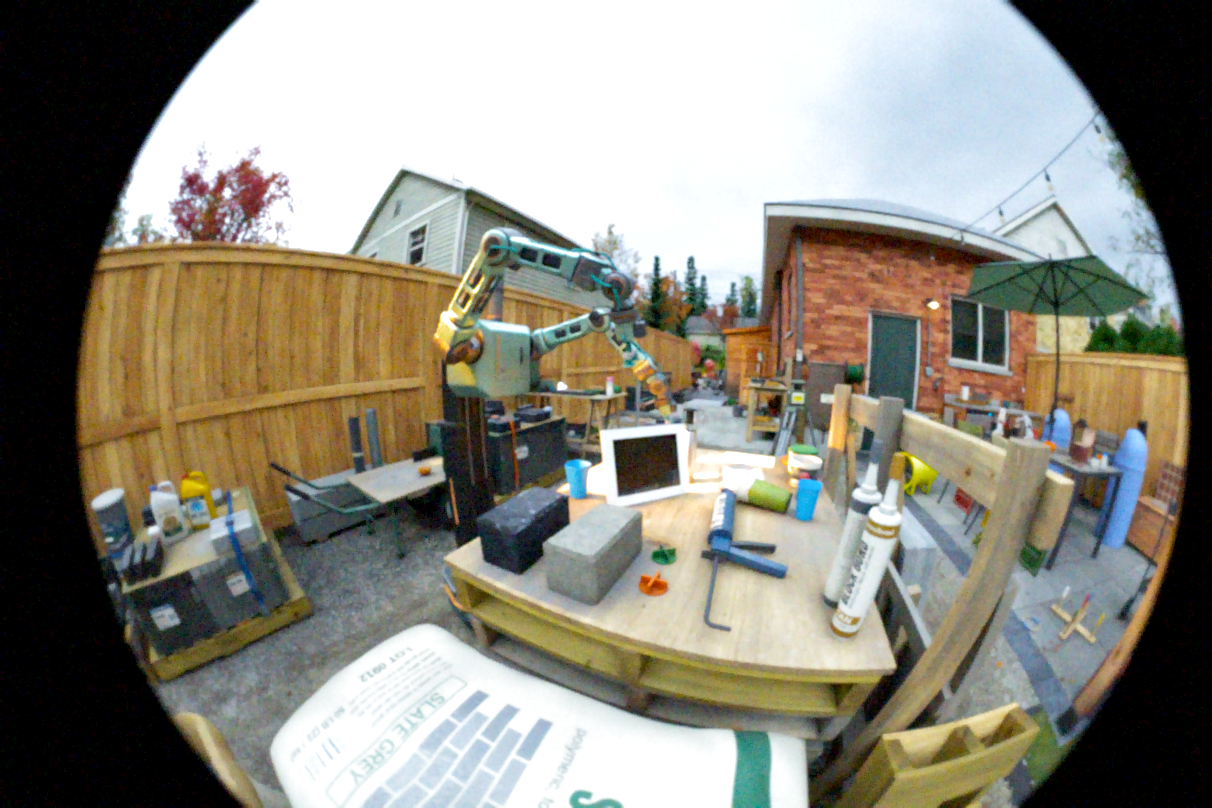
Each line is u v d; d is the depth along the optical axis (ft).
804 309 13.472
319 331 5.385
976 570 0.747
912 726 1.034
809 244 12.848
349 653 2.507
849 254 12.193
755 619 1.422
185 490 1.537
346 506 5.444
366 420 6.345
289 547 4.088
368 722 0.521
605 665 1.521
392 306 7.326
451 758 0.524
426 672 0.875
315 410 5.502
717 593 1.667
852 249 12.087
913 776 0.438
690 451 3.381
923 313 11.173
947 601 3.389
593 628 1.419
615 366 22.086
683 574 1.867
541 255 2.290
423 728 0.595
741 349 36.901
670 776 0.572
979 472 1.051
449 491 3.864
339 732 0.415
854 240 11.955
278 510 4.375
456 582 1.827
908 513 2.649
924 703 0.767
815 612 1.402
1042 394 7.427
